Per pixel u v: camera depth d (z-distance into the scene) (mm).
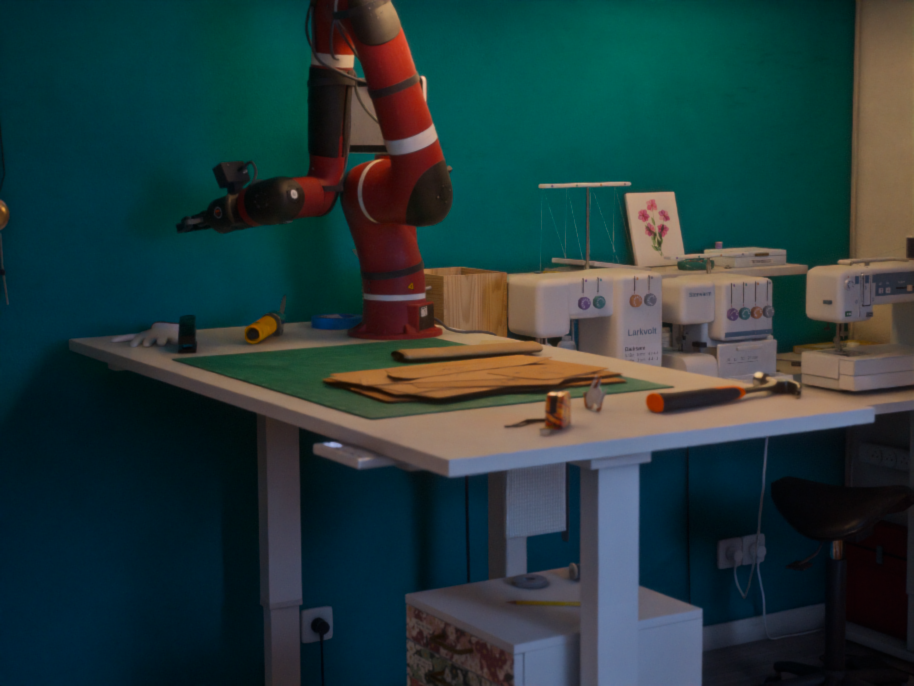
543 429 2520
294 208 3482
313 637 4162
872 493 4021
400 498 4260
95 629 3879
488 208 4305
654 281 3956
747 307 4094
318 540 4152
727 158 4688
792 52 4769
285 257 4027
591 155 4452
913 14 4702
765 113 4741
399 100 3402
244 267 3976
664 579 4728
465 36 4219
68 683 3859
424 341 3613
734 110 4683
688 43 4578
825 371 4134
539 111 4354
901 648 4719
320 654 4188
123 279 3826
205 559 4002
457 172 4247
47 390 3763
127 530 3894
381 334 3670
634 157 4525
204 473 3978
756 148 4738
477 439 2497
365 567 4229
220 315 3957
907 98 4741
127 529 3894
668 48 4545
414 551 4298
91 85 3743
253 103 3945
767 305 4126
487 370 3060
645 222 4523
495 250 4329
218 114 3903
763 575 4917
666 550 4721
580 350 4058
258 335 3608
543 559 4507
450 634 2945
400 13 4118
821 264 4908
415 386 2889
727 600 4856
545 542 4505
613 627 2768
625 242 4538
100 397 3827
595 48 4423
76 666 3865
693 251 4661
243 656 4080
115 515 3875
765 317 4127
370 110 3712
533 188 4369
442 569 4346
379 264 3688
